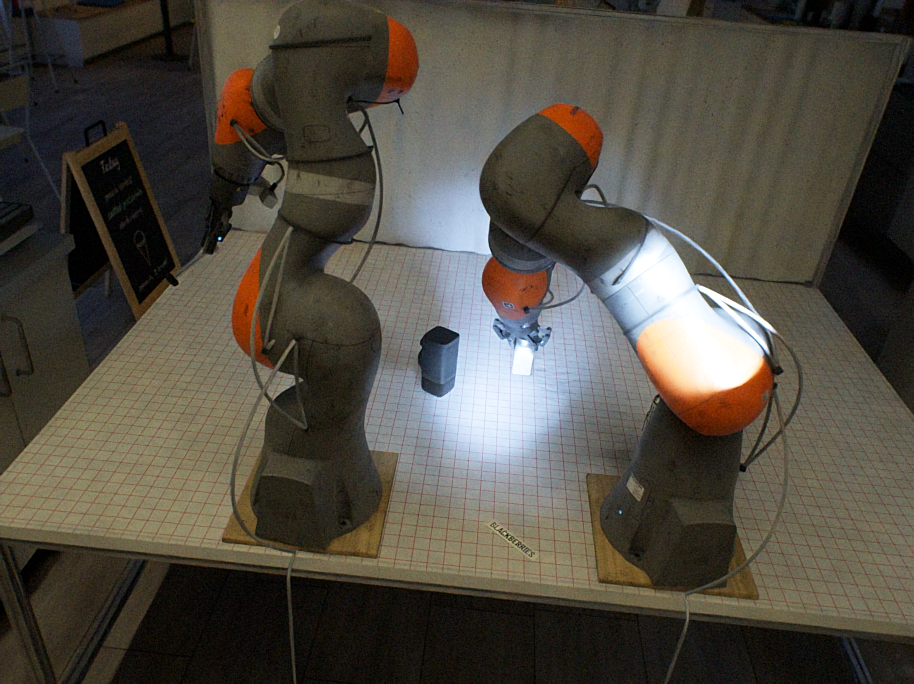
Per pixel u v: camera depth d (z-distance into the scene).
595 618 2.166
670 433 1.240
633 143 2.173
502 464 1.509
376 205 2.332
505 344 1.909
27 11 6.934
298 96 1.046
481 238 2.345
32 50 7.286
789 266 2.330
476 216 2.320
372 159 1.136
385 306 2.034
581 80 2.088
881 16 5.641
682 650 2.095
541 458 1.534
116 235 2.992
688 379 1.074
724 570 1.233
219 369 1.724
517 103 2.129
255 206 2.353
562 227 1.082
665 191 2.228
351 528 1.304
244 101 1.359
